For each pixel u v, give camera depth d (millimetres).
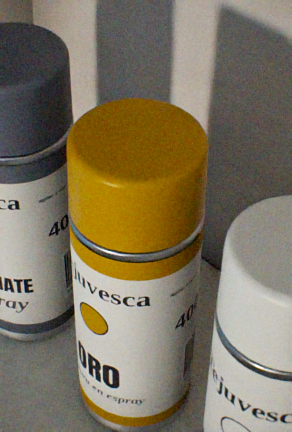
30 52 463
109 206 404
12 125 455
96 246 425
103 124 421
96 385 505
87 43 604
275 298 349
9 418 532
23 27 480
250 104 520
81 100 644
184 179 401
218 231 604
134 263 425
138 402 504
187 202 412
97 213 411
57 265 536
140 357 475
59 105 466
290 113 500
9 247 514
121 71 593
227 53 512
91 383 509
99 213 410
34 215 500
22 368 559
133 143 412
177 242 425
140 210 403
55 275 541
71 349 571
